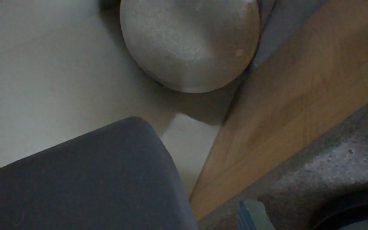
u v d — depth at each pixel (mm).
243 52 673
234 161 617
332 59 580
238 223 190
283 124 548
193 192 689
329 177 370
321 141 377
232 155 653
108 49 839
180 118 846
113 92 750
